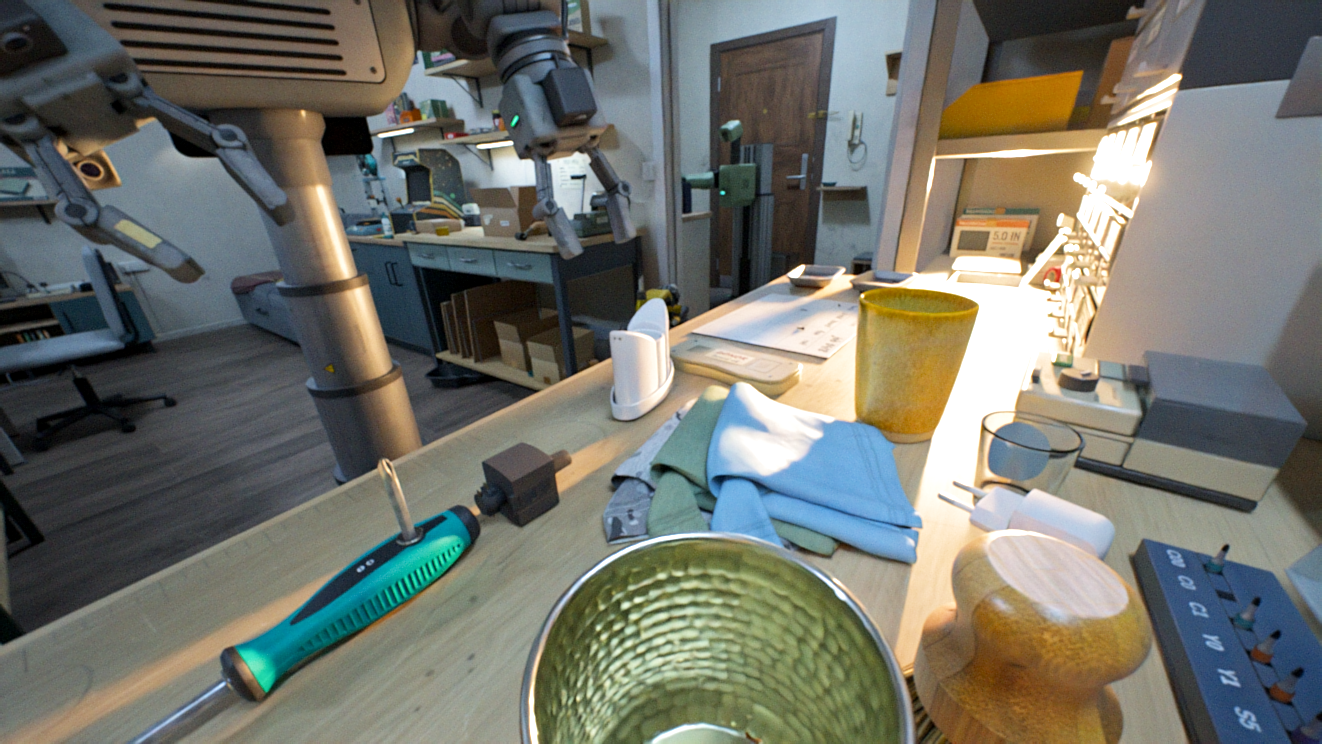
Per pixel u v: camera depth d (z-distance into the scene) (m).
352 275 0.746
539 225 2.095
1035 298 0.729
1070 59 1.304
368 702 0.203
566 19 0.413
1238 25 0.305
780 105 3.816
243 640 0.233
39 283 3.307
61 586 1.459
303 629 0.212
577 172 2.484
